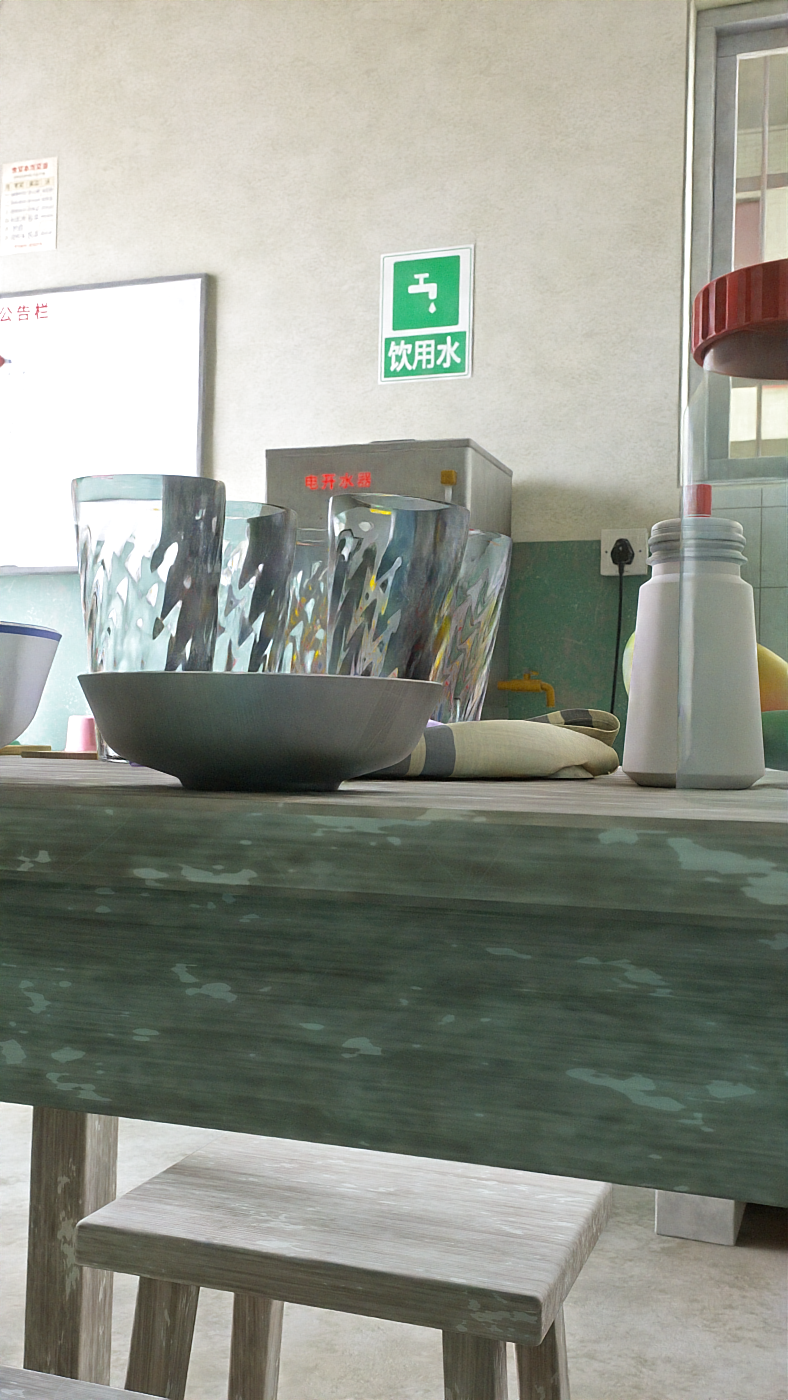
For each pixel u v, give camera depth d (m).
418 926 0.393
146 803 0.366
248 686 0.383
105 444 2.967
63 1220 1.023
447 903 0.336
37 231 3.057
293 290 2.838
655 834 0.318
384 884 0.340
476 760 0.559
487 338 2.689
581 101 2.641
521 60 2.685
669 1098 0.367
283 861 0.350
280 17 2.869
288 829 0.350
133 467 2.941
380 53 2.788
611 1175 0.372
